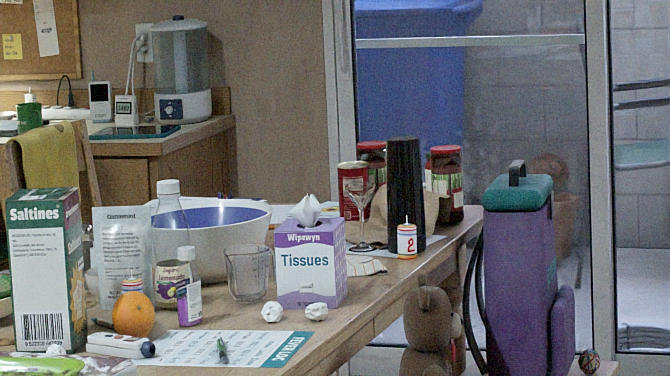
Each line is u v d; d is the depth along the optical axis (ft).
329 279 10.342
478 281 12.550
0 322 10.544
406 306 10.276
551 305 12.195
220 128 18.330
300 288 10.385
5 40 19.569
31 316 9.712
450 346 10.294
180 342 9.830
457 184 12.560
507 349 11.933
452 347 10.256
